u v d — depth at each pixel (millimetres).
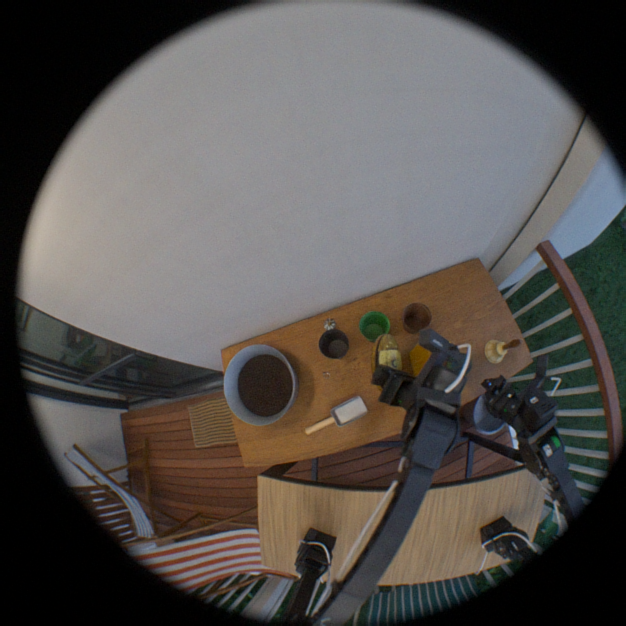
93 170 125
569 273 488
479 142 280
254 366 668
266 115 191
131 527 836
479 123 239
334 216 397
